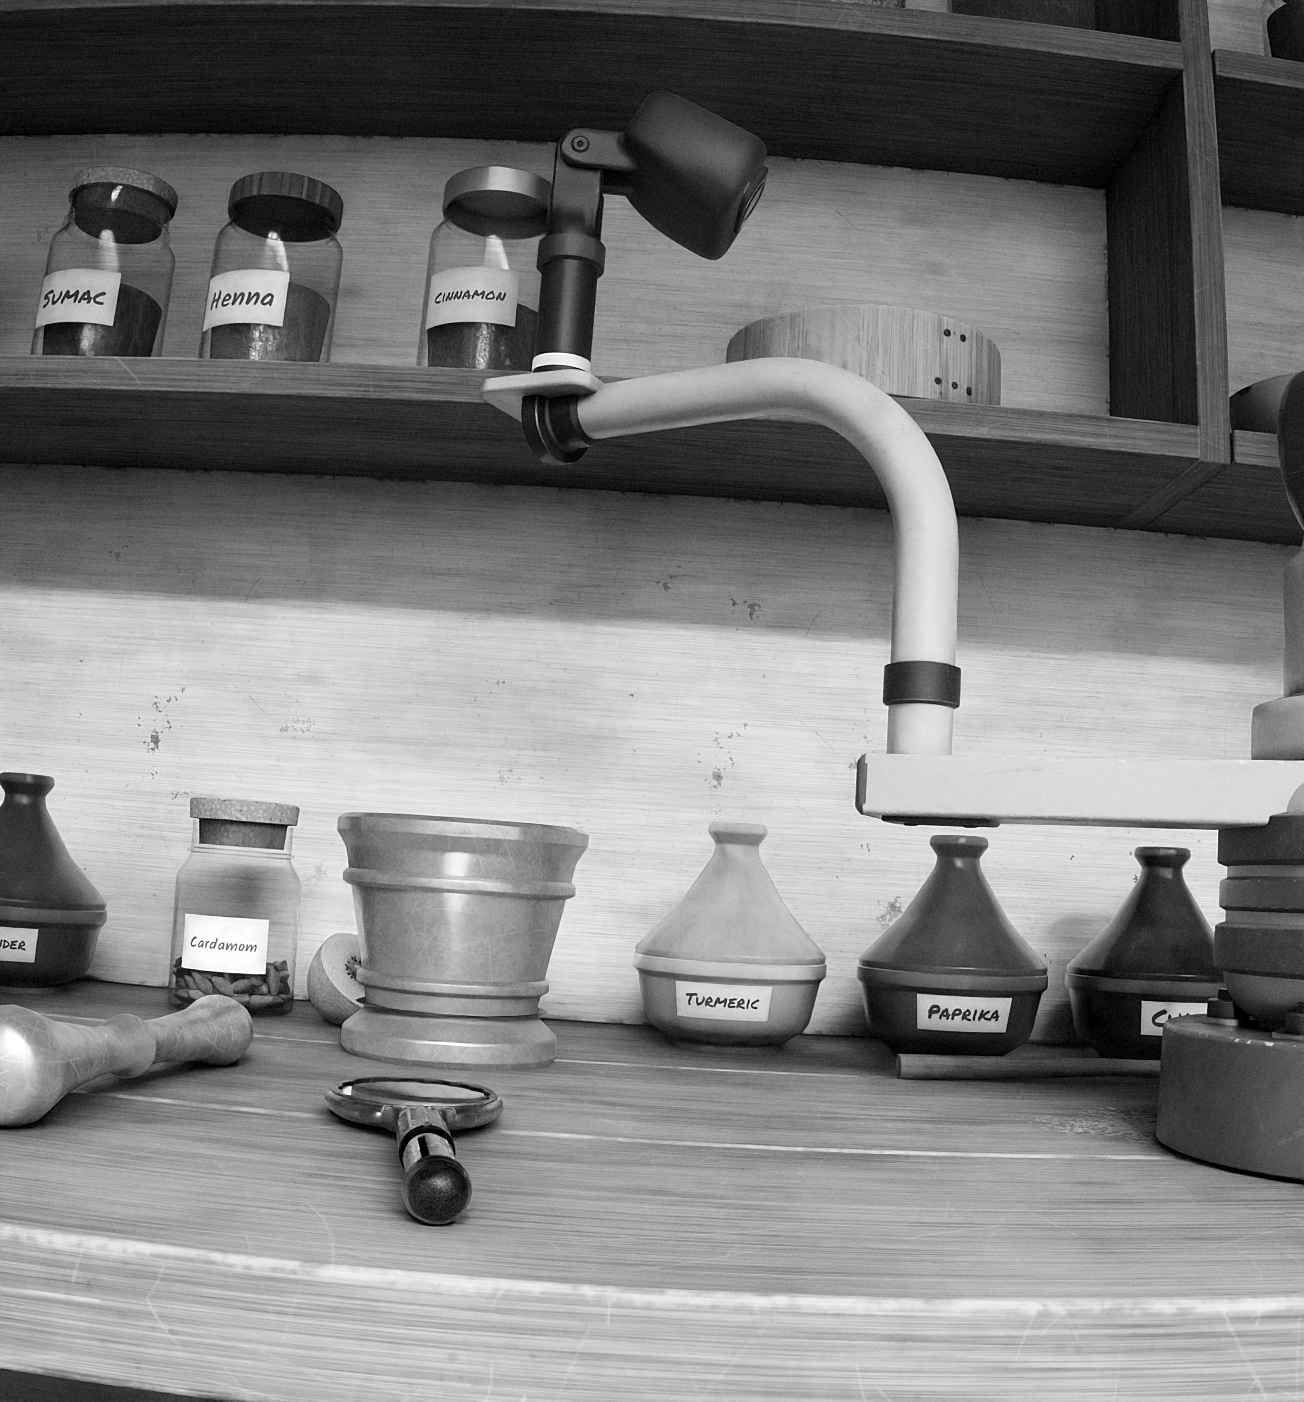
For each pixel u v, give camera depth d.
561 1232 0.353
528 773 0.902
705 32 0.806
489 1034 0.647
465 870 0.643
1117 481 0.822
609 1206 0.386
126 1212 0.330
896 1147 0.503
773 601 0.918
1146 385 0.862
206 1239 0.315
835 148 0.936
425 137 0.951
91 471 0.919
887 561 0.923
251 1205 0.352
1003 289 0.947
